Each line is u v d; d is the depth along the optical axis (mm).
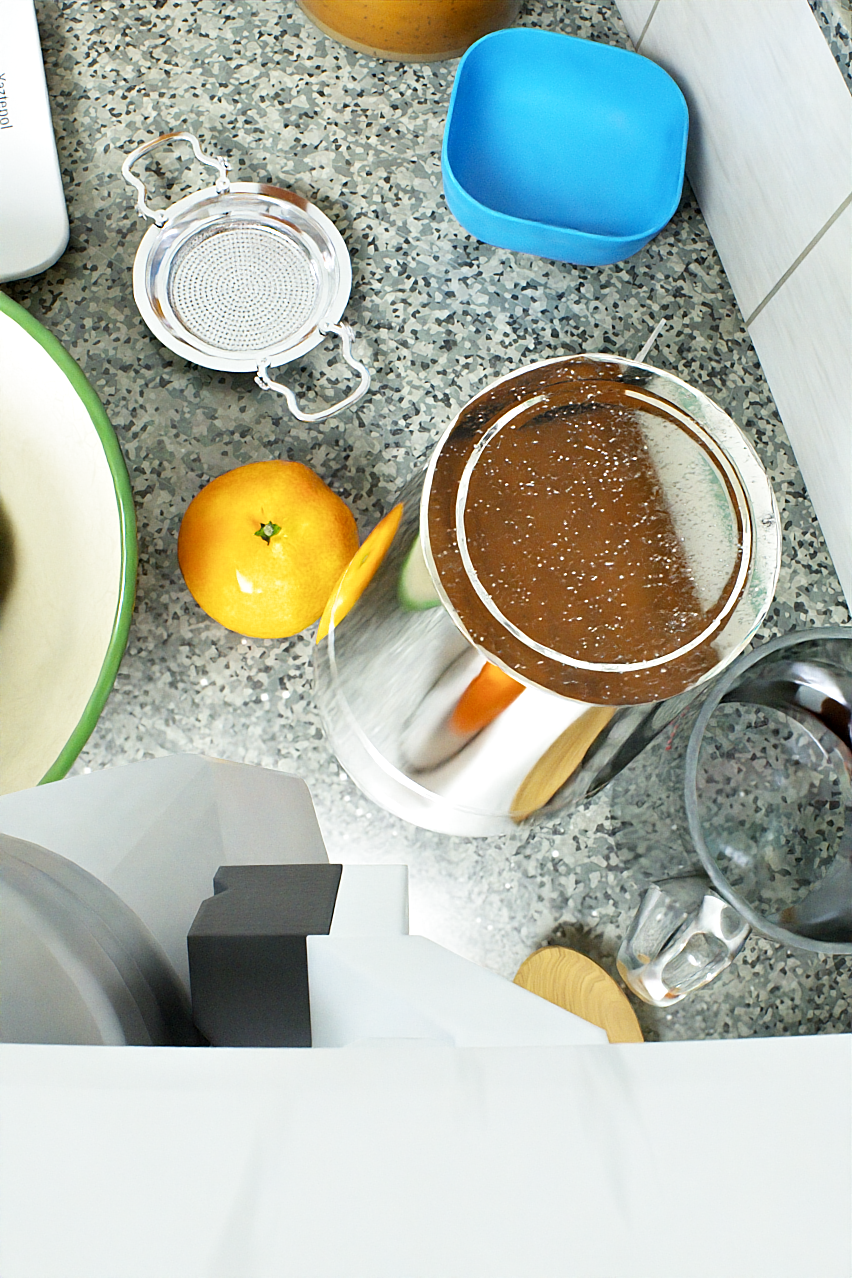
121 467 385
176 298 487
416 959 76
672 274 529
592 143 525
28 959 72
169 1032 86
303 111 510
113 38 499
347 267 488
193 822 106
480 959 474
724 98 482
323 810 471
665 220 481
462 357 506
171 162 496
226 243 494
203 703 468
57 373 391
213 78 505
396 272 506
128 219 489
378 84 518
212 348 482
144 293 472
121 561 383
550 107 520
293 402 472
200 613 473
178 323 481
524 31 484
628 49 543
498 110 517
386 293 504
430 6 476
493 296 513
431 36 496
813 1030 493
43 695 419
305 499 436
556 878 483
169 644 469
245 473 441
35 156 467
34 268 462
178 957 97
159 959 88
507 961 475
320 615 450
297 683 476
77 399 390
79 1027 72
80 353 478
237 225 495
